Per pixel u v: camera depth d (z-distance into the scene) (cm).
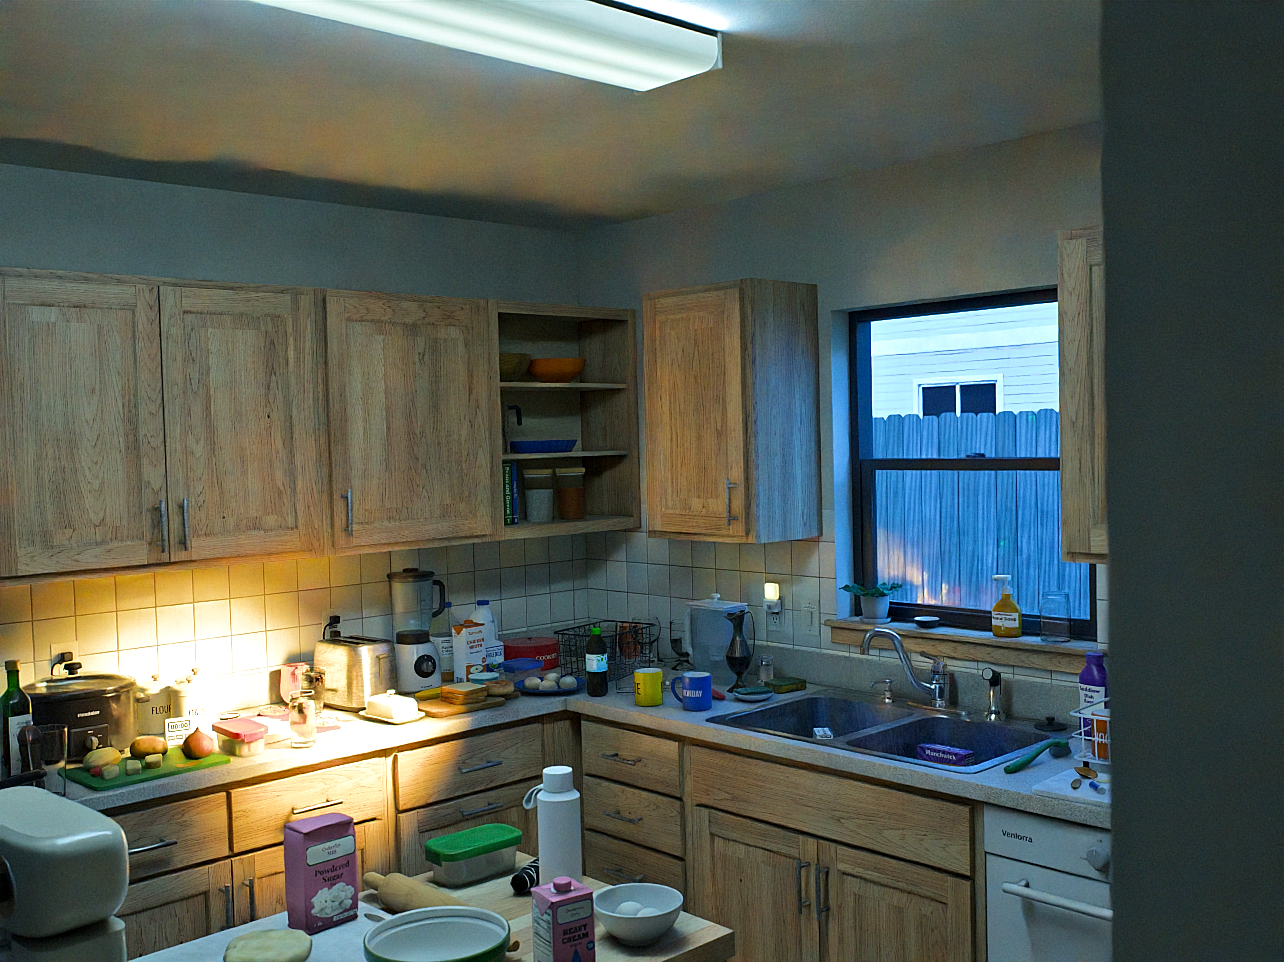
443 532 381.0
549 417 449.2
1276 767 51.9
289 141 310.0
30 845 137.0
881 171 359.2
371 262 400.0
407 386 371.9
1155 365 54.8
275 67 249.3
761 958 323.3
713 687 383.3
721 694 364.4
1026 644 329.3
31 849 136.5
